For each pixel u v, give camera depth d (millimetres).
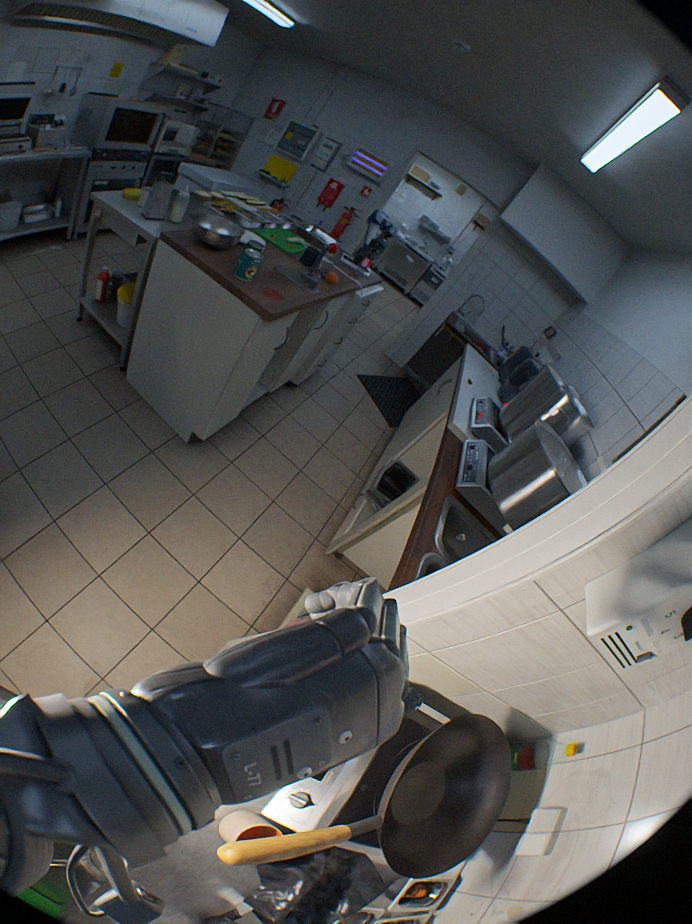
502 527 1057
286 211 3414
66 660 871
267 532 1671
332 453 2257
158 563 1318
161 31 1409
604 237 1642
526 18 339
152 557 1322
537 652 341
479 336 2957
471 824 228
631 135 484
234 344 1308
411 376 3622
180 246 1211
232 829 230
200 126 2970
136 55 1592
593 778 198
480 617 370
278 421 2206
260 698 85
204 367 1451
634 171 729
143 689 80
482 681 432
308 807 279
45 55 995
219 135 2889
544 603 306
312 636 106
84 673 875
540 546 327
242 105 2891
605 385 1274
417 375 3538
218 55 2131
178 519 1493
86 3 554
